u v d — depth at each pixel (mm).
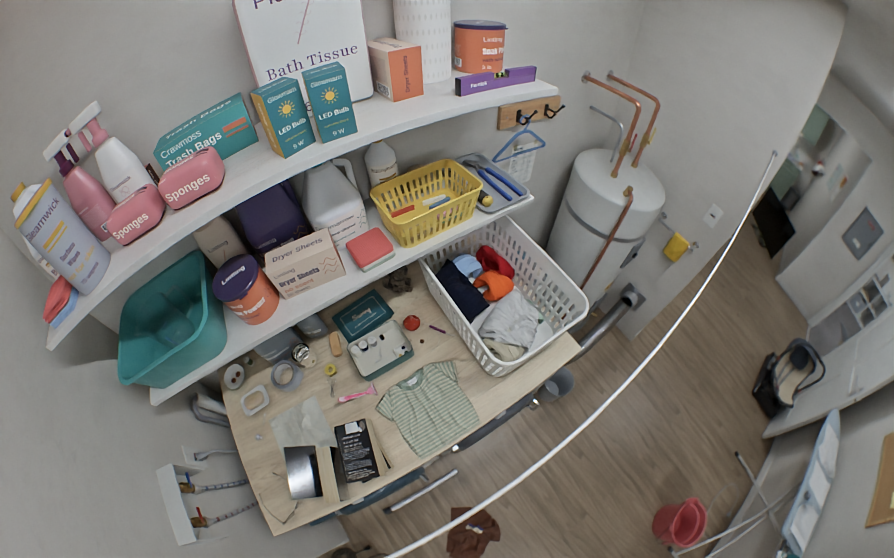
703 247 1195
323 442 871
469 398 961
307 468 771
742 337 1936
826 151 1964
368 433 762
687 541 1004
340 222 716
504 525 1385
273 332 657
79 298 283
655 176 1180
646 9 770
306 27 361
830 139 1779
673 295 1499
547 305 1061
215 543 506
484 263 1190
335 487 706
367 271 742
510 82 575
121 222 303
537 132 1105
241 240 665
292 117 391
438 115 502
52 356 278
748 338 1923
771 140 640
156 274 596
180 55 318
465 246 1205
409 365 1028
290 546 832
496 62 611
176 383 561
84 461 254
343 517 1405
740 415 1558
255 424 888
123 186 321
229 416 895
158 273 599
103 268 307
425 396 962
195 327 649
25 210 123
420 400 955
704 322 2053
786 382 1461
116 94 267
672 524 1064
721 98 753
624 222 1153
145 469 446
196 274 671
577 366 1927
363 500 959
